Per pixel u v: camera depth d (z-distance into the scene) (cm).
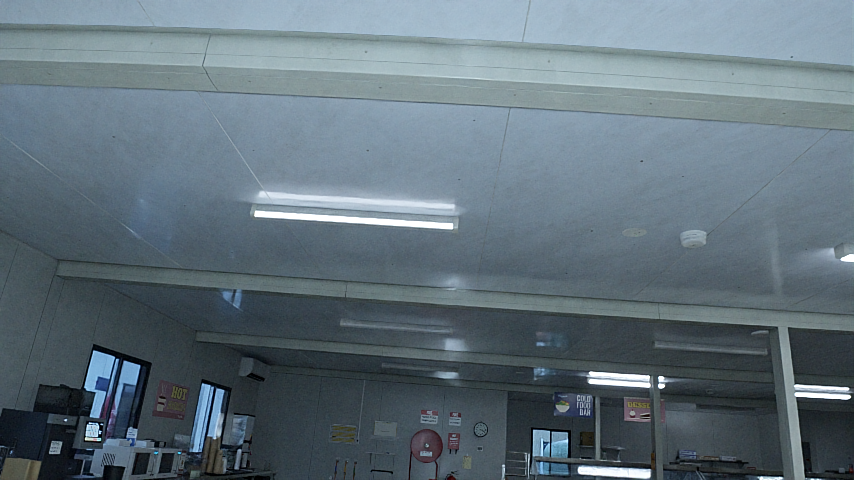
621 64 184.1
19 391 443.0
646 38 178.0
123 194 332.4
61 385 456.9
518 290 457.2
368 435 1002.0
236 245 405.5
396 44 188.3
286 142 259.5
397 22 180.6
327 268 441.3
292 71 186.7
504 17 174.9
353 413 1015.5
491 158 259.1
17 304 436.6
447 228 324.1
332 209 328.2
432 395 1024.2
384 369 978.9
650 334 570.8
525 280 430.3
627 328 553.5
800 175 249.8
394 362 889.6
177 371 714.8
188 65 187.5
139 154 281.6
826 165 239.7
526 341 651.0
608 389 1009.4
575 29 177.1
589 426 1287.3
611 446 1270.8
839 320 451.6
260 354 929.6
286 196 317.2
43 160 296.3
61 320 490.3
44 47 191.4
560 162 257.3
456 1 170.1
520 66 184.4
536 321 553.9
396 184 292.0
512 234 344.5
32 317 454.1
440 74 184.0
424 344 719.3
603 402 1156.4
